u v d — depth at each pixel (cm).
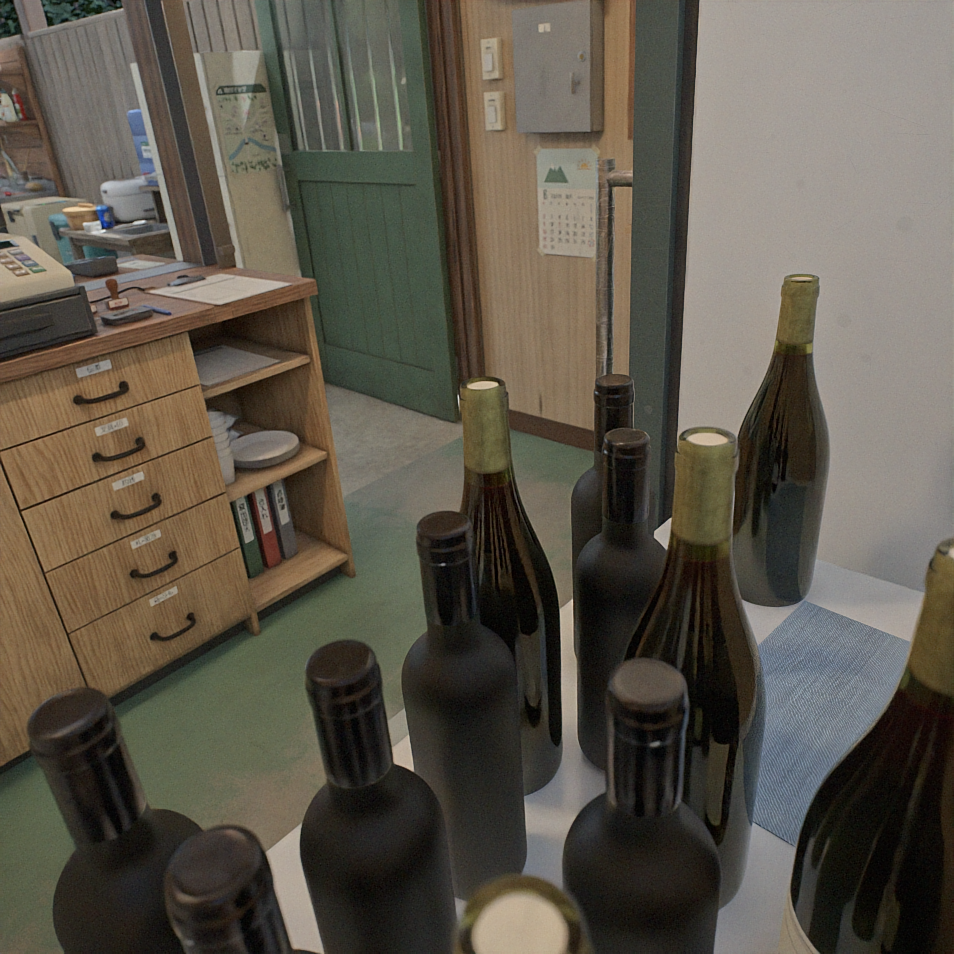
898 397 71.1
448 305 313.6
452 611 39.7
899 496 74.5
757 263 75.0
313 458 212.9
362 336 359.7
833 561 81.7
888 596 72.2
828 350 73.7
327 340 380.8
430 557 38.4
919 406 70.2
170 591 185.8
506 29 257.3
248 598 203.9
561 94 244.2
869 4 61.3
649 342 86.4
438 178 292.3
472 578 39.7
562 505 265.6
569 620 72.2
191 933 21.5
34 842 156.3
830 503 79.4
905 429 71.8
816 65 65.3
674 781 28.5
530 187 274.8
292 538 229.1
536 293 291.1
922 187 63.6
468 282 304.4
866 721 58.6
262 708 186.4
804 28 64.9
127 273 215.3
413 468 299.6
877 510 76.4
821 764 55.3
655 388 88.1
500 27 258.5
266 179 350.8
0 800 166.6
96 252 457.3
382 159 305.4
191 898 21.4
